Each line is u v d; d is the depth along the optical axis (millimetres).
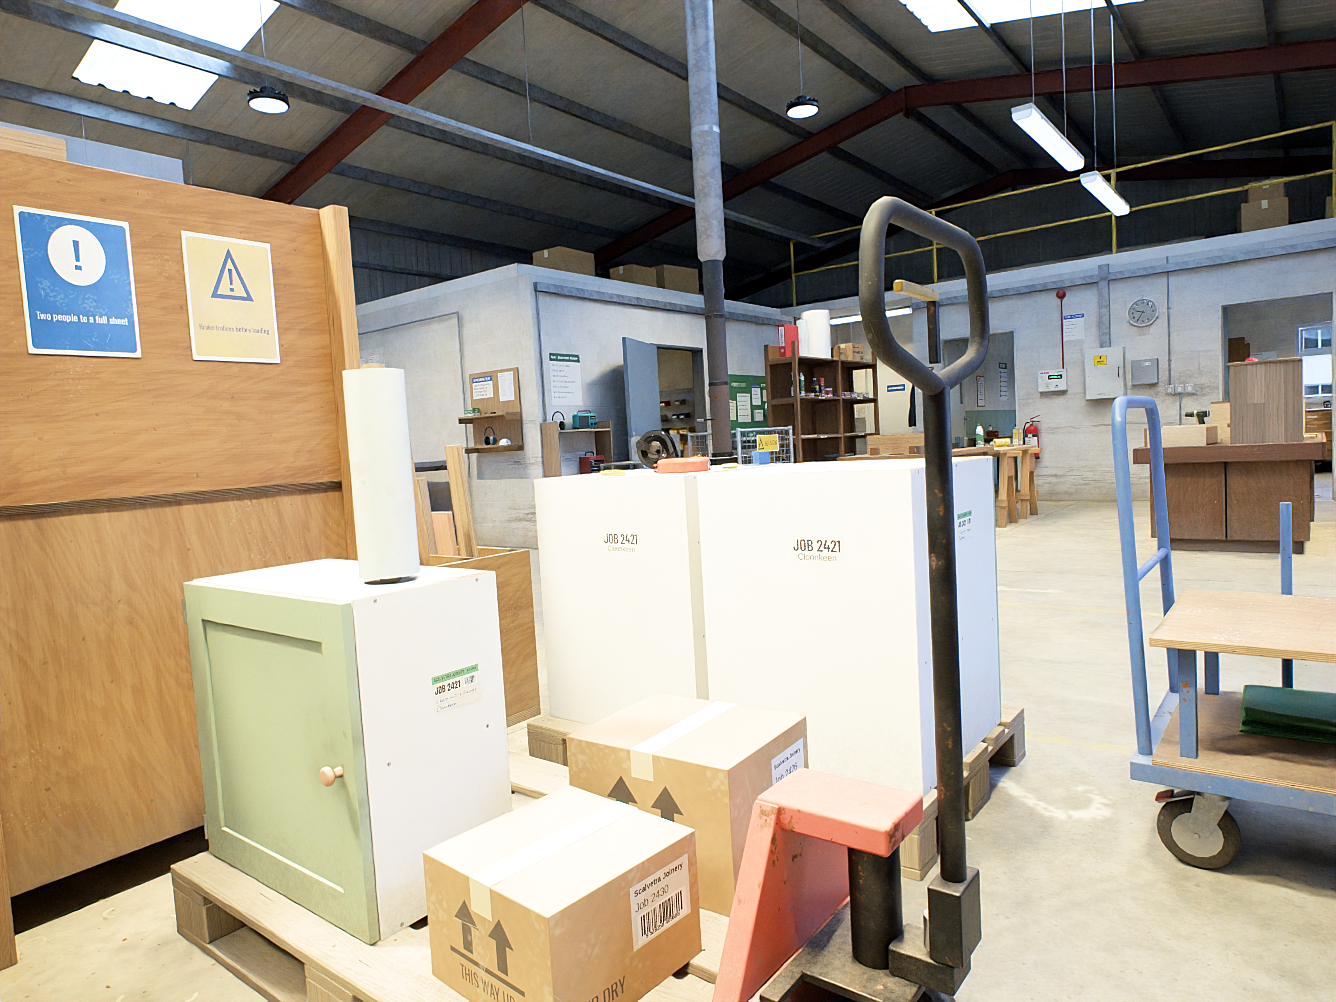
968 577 2054
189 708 1976
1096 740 2460
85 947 1686
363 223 11151
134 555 1886
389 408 1491
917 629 1794
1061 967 1450
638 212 12918
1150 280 8933
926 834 1775
